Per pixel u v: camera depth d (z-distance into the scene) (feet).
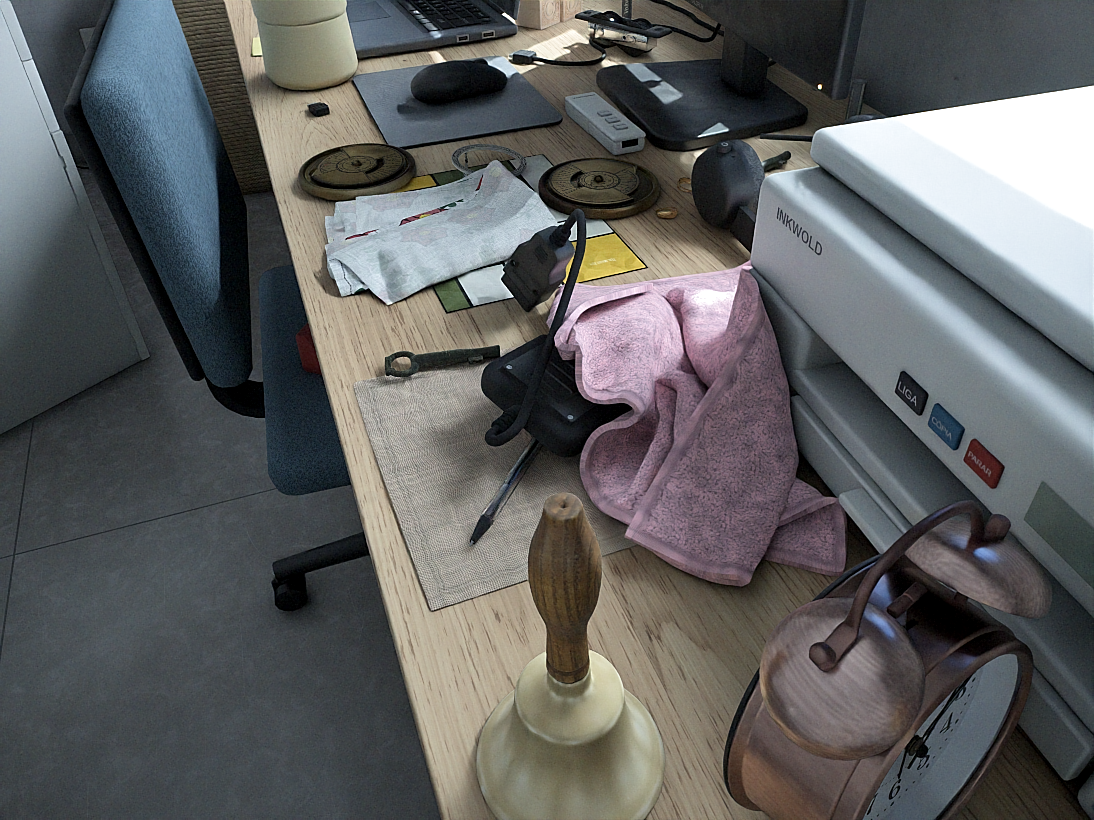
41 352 5.578
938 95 2.869
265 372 3.529
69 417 5.713
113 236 7.595
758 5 2.553
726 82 3.185
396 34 3.693
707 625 1.433
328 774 3.808
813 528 1.570
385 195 2.576
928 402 1.296
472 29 3.725
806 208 1.520
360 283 2.227
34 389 5.639
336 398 1.906
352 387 1.935
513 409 1.687
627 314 1.810
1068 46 2.378
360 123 3.092
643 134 2.823
